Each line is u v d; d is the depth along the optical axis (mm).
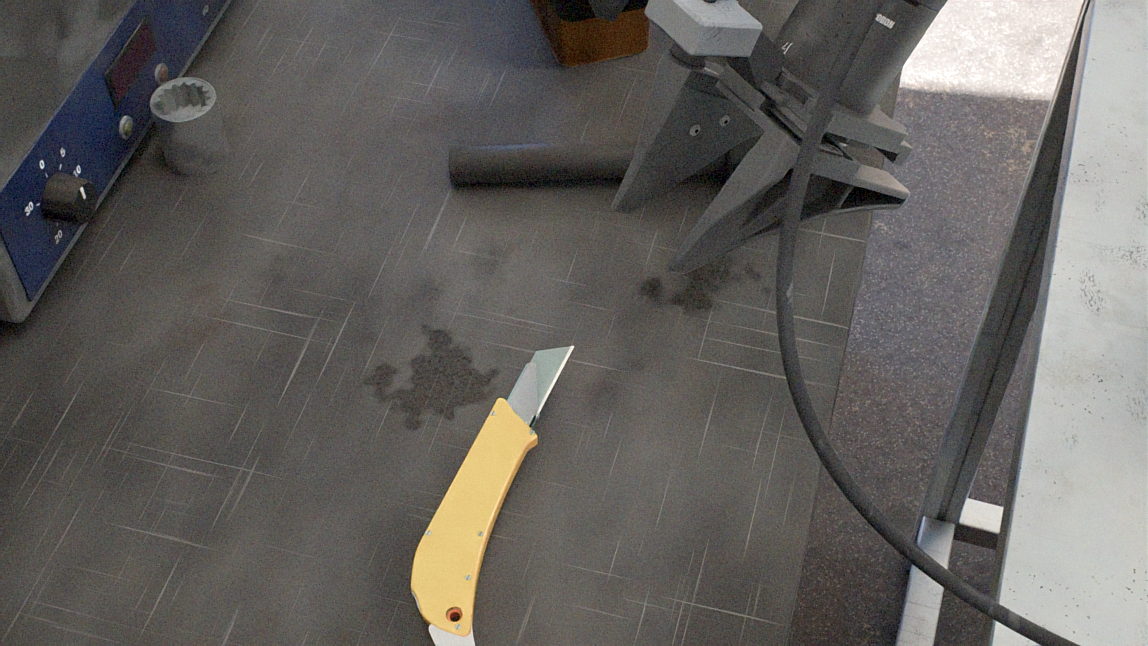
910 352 2007
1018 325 1415
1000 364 1462
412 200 941
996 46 2394
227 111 992
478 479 789
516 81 1009
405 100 998
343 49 1030
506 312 884
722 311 884
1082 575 784
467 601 752
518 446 800
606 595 766
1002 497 1864
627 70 1016
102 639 751
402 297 891
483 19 1050
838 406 1952
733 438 827
